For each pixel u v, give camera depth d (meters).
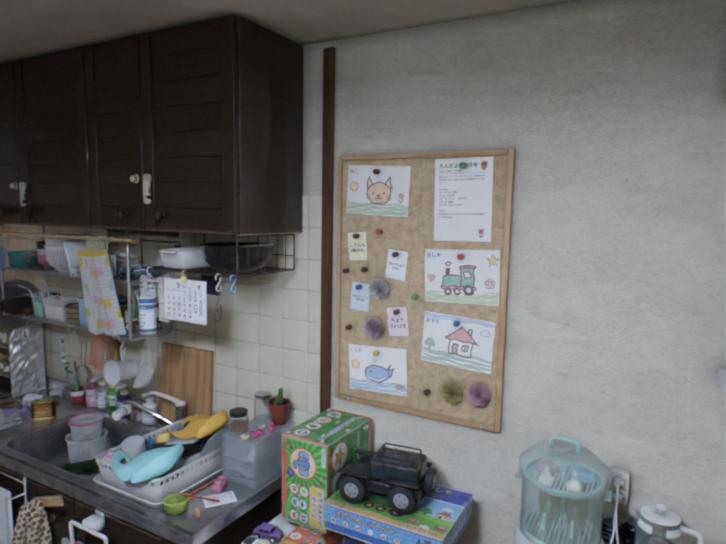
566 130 1.565
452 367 1.795
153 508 1.791
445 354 1.802
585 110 1.536
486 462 1.780
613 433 1.580
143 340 2.562
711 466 1.466
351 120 1.906
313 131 1.988
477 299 1.730
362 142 1.893
